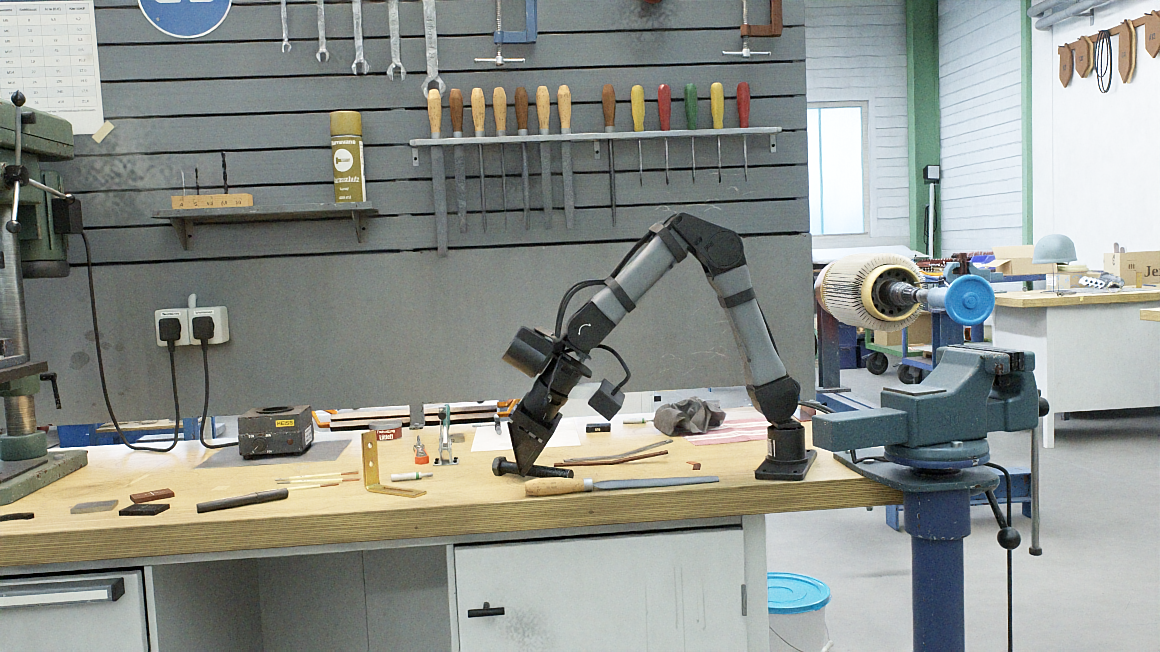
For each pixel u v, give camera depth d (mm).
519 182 2092
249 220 2076
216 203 1964
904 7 10592
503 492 1498
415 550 2089
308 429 1901
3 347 1676
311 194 2056
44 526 1420
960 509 1407
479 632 1493
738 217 2140
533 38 2019
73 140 1941
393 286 2086
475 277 2099
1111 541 3736
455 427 2090
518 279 2108
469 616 1450
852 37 10562
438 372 2109
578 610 1504
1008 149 9157
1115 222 7627
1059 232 8396
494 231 2096
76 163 2009
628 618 1512
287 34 1998
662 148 2113
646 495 1463
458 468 1683
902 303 4505
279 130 2040
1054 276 6244
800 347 2175
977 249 9871
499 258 2101
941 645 1432
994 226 9490
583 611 1505
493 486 1540
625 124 2102
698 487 1474
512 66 2071
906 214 10760
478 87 2068
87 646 1442
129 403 2057
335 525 1425
